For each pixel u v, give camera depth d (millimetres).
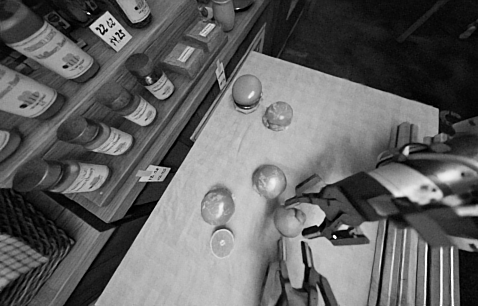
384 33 1667
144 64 268
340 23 1751
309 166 384
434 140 372
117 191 301
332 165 383
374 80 1436
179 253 324
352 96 457
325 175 374
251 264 313
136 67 266
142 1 290
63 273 257
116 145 277
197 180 380
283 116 358
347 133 413
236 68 586
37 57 208
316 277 191
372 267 305
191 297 297
